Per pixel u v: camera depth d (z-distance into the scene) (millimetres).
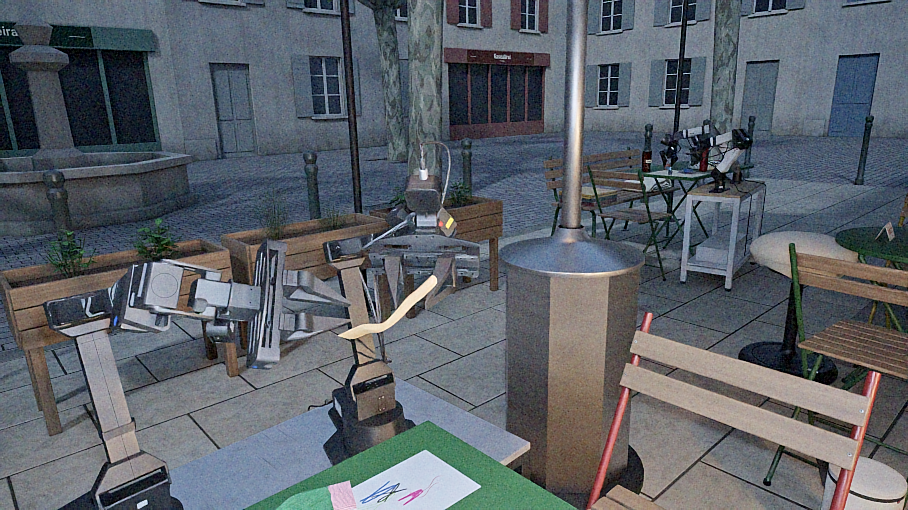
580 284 1645
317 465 1167
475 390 2577
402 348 3037
